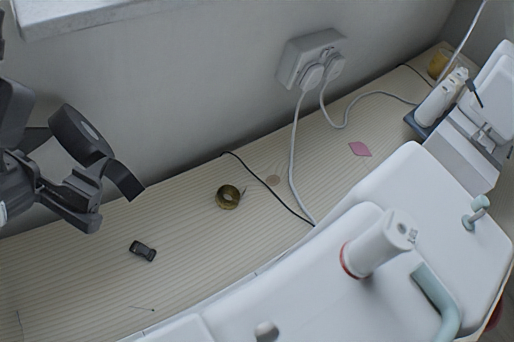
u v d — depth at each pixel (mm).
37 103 365
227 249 452
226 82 503
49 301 391
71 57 345
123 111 441
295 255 167
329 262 156
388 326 121
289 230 470
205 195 526
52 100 373
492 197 458
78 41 335
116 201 518
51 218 549
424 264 135
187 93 477
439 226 161
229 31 428
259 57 500
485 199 159
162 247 458
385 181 195
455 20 922
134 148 511
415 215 171
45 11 297
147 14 330
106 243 462
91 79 378
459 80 532
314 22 507
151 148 533
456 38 938
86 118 418
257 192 527
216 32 418
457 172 457
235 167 568
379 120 651
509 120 354
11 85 196
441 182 188
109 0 313
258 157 583
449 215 166
